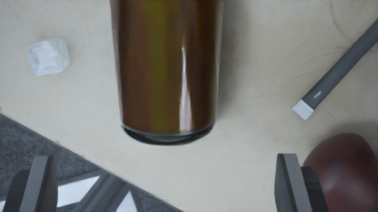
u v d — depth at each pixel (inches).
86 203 41.07
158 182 19.69
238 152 19.19
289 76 18.51
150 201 52.47
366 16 17.89
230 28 18.37
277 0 18.05
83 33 18.87
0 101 19.64
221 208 19.66
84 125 19.53
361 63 18.20
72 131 19.61
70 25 18.86
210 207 19.69
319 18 18.04
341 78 18.13
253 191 19.42
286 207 9.70
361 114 18.53
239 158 19.23
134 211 46.79
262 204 19.49
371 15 17.87
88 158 19.77
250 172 19.30
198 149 19.31
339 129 18.70
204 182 19.53
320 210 9.48
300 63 18.39
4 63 19.35
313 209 9.49
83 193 46.90
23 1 18.85
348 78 18.34
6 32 19.12
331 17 18.00
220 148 19.23
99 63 19.03
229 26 18.36
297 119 18.77
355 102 18.47
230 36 18.43
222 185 19.49
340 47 18.16
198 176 19.51
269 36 18.30
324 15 18.01
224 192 19.53
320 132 18.78
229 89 18.78
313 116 18.70
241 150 19.17
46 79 19.32
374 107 18.45
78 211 39.80
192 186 19.60
